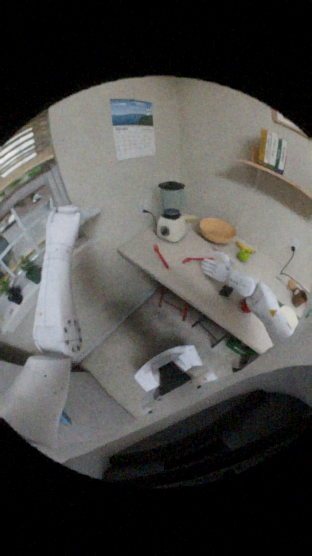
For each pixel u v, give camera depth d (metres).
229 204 0.751
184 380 0.330
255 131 0.208
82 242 0.635
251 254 0.769
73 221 0.280
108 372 1.144
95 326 1.133
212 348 1.257
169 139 0.513
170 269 0.716
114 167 0.473
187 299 0.622
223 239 0.727
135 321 1.486
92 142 0.290
